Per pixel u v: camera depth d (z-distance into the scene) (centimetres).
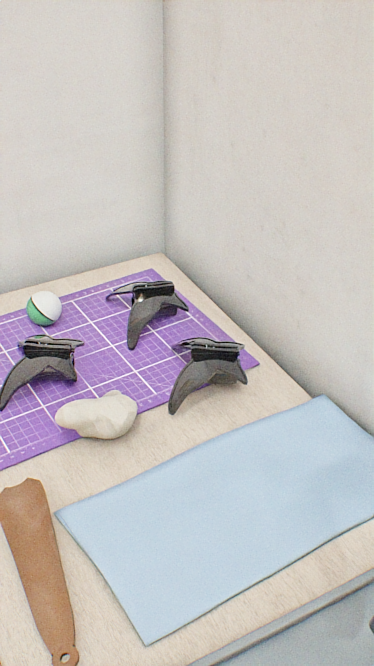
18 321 79.5
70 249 88.9
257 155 69.9
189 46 75.4
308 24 57.7
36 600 51.5
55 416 62.5
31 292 84.7
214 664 46.7
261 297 77.0
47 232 86.1
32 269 87.8
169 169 88.0
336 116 58.0
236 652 47.3
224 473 61.2
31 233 85.1
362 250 59.9
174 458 62.5
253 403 69.4
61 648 48.3
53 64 75.6
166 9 77.5
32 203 83.1
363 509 58.5
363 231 59.1
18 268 86.7
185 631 50.0
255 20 63.9
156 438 65.4
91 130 81.8
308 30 58.0
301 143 63.2
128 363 73.7
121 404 63.0
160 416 67.8
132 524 56.7
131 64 79.9
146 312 76.0
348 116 56.7
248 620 50.7
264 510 58.2
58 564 53.1
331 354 68.3
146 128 85.1
